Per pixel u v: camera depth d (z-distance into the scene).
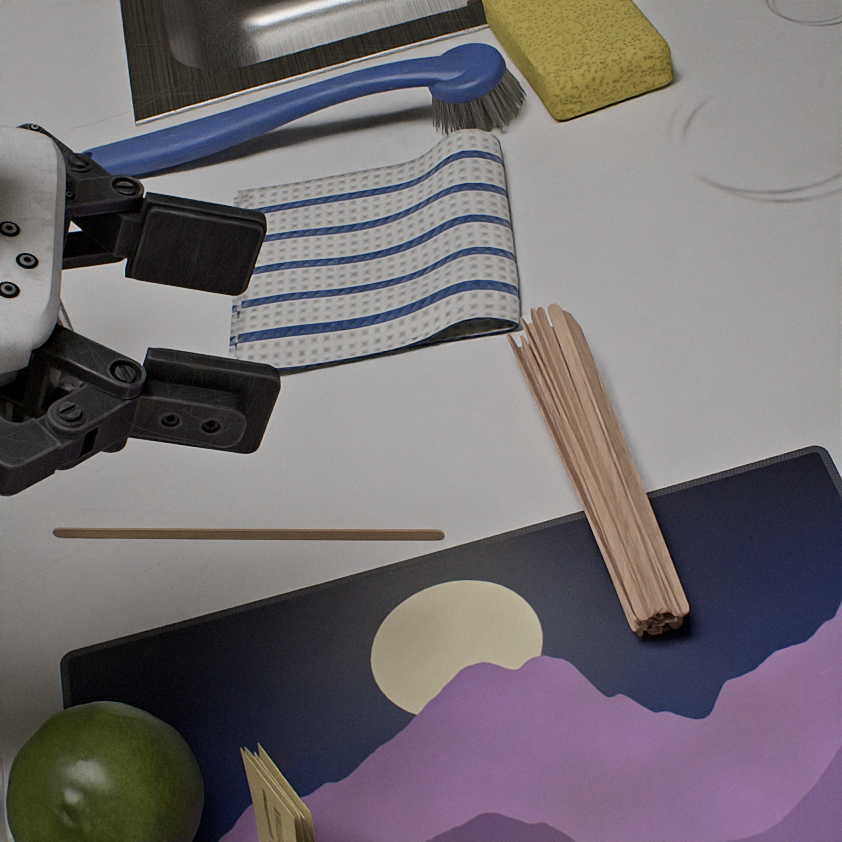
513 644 0.721
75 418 0.505
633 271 0.867
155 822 0.629
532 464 0.793
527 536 0.759
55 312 0.509
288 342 0.866
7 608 0.790
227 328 0.893
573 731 0.687
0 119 1.066
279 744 0.708
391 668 0.724
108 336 0.906
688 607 0.696
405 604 0.746
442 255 0.881
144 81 1.058
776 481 0.754
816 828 0.637
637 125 0.946
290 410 0.844
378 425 0.827
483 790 0.676
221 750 0.711
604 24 0.966
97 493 0.830
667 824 0.651
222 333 0.891
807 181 0.890
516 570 0.747
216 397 0.531
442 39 1.033
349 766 0.695
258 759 0.627
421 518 0.783
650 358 0.825
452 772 0.684
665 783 0.663
